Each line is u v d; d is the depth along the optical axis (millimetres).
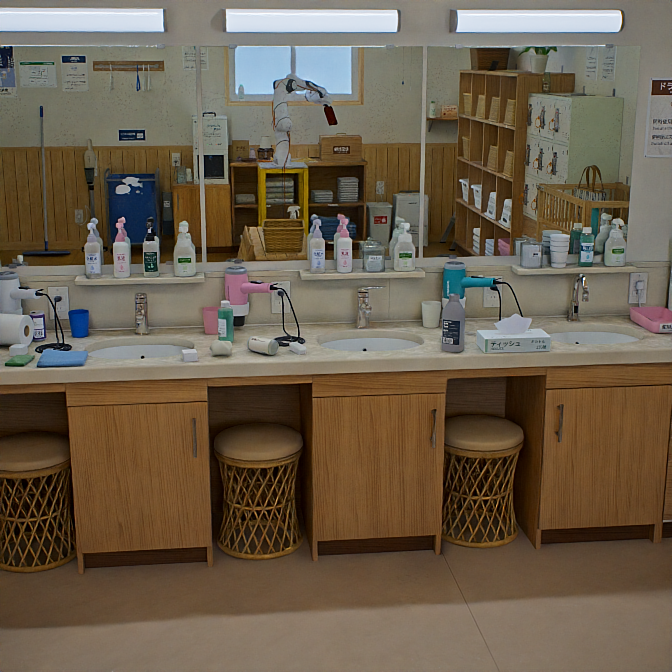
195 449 3575
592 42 3930
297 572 3717
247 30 3727
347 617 3422
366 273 3944
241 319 3928
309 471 3812
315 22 3726
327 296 4032
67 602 3518
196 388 3567
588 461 3801
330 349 3699
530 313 4142
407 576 3689
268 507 3787
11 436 3833
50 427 4039
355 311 4060
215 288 3975
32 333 3770
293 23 3719
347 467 3701
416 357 3610
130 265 3941
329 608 3477
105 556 3745
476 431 3865
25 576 3692
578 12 3835
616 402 3756
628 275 4149
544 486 3806
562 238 4009
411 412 3677
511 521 3962
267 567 3753
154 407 3567
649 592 3582
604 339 4057
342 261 3940
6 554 3854
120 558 3754
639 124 4027
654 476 3846
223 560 3805
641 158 4061
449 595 3560
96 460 3591
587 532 3940
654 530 3924
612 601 3523
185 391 3566
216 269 3981
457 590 3593
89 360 3569
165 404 3569
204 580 3662
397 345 3961
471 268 4069
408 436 3698
